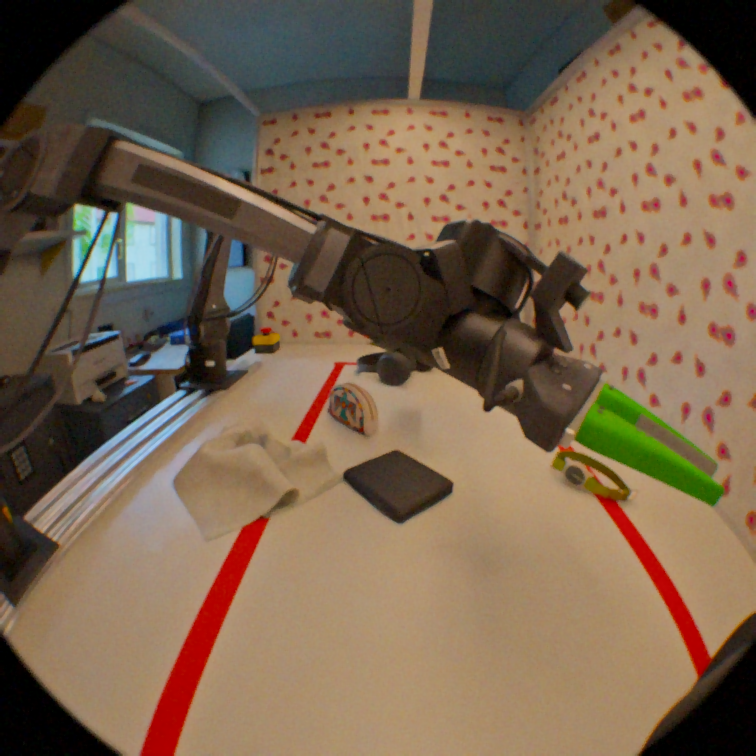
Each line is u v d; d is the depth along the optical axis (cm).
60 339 119.4
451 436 55.5
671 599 19.1
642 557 26.0
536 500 38.5
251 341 206.9
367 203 102.7
